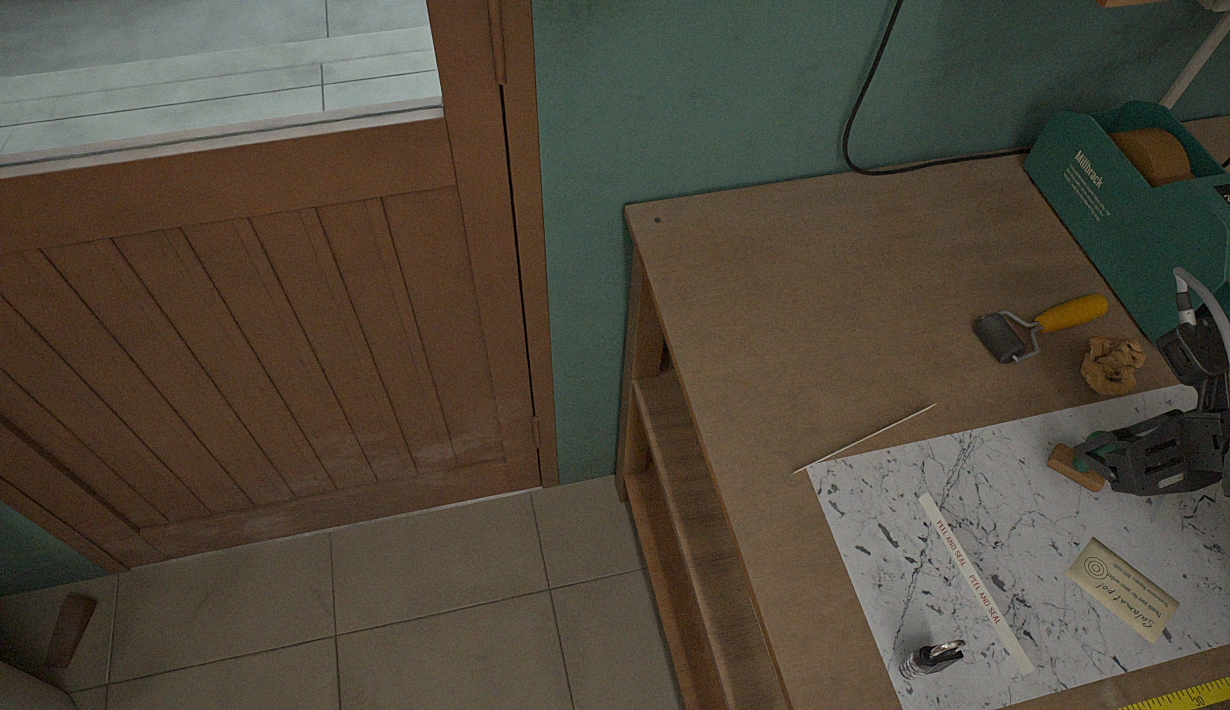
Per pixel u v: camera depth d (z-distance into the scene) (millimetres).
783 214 1004
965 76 972
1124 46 993
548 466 1573
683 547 1103
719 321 909
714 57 863
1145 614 734
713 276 945
